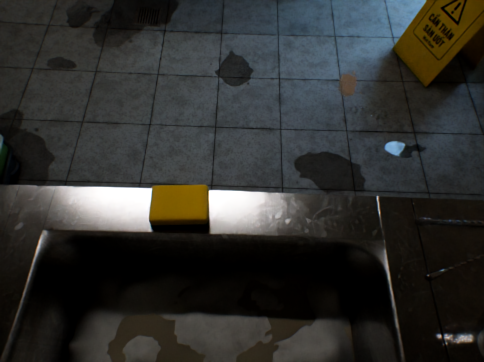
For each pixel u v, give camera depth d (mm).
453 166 1603
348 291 745
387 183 1558
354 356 708
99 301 739
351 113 1727
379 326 595
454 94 1788
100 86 1776
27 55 1856
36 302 581
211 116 1707
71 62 1842
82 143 1625
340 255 655
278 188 1538
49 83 1777
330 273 764
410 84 1814
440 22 1670
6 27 1940
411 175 1579
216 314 734
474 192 1547
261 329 723
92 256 699
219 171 1572
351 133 1674
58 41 1906
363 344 663
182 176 1557
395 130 1685
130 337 717
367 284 648
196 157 1602
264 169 1579
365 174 1576
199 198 603
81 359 693
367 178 1567
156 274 742
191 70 1836
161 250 663
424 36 1750
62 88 1765
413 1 2093
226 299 746
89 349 700
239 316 734
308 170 1581
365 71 1849
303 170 1580
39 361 600
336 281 739
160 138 1645
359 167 1592
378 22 2013
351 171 1582
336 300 726
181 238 610
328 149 1632
